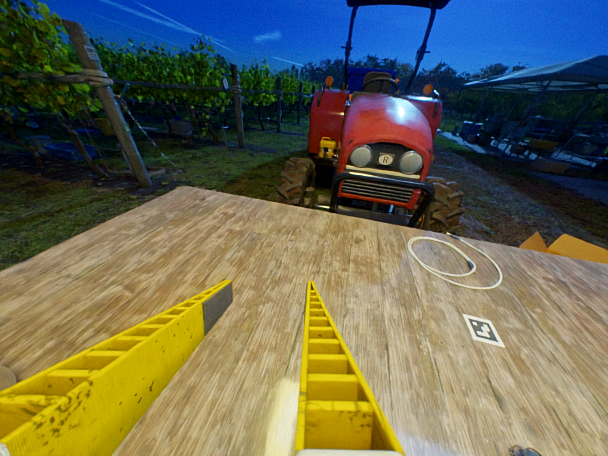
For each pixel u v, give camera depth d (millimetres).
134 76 4653
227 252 535
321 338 79
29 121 4599
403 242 635
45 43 1868
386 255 575
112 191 2518
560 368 354
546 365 356
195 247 541
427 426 276
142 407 68
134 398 65
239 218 678
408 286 485
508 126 7148
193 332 97
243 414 272
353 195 1037
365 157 923
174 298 409
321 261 534
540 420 291
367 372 325
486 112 25449
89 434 52
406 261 560
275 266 506
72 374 55
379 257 566
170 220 637
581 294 507
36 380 53
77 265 460
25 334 333
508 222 2638
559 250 1616
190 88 4157
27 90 2050
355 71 4415
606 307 478
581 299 493
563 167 5069
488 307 451
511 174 4651
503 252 632
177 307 97
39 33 1920
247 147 4847
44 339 329
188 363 316
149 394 71
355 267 525
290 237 611
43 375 55
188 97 4396
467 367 343
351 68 4401
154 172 2974
